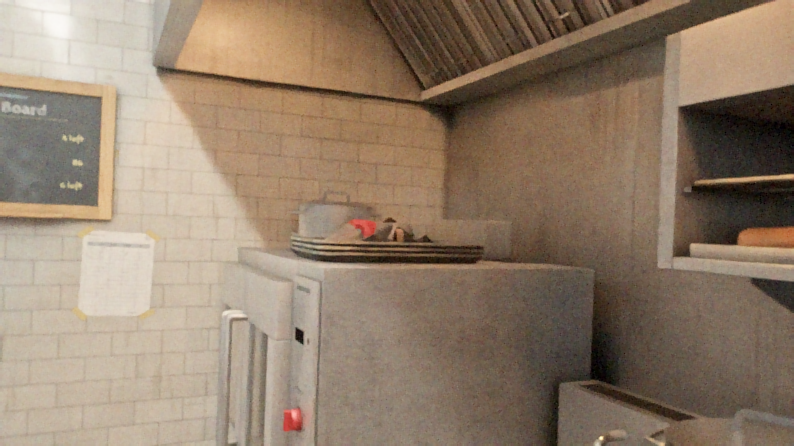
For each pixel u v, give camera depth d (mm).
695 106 993
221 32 2183
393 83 2464
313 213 1981
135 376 2119
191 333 2194
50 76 2001
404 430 1411
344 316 1346
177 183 2167
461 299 1469
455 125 2563
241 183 2259
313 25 2323
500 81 2135
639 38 1615
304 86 2327
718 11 1405
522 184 2133
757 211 1083
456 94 2367
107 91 2052
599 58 1812
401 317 1403
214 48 2174
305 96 2355
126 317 2105
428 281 1431
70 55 2023
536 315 1561
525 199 2115
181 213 2174
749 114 1001
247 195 2269
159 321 2149
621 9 1557
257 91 2279
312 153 2370
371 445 1377
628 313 1680
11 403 1969
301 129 2350
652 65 1637
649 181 1632
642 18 1469
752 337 1360
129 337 2109
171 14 1563
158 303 2146
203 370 2213
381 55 2440
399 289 1400
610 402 1396
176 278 2170
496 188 2275
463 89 2278
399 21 2333
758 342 1347
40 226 1995
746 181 916
